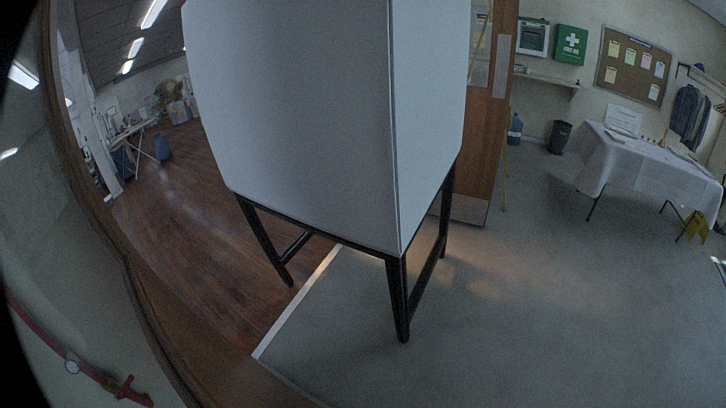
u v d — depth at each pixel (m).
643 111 2.141
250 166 0.648
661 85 1.818
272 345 0.959
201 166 2.641
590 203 1.952
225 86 0.496
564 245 1.548
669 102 1.865
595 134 1.518
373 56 0.329
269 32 0.359
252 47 0.393
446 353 1.000
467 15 0.705
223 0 0.337
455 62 0.676
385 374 0.910
